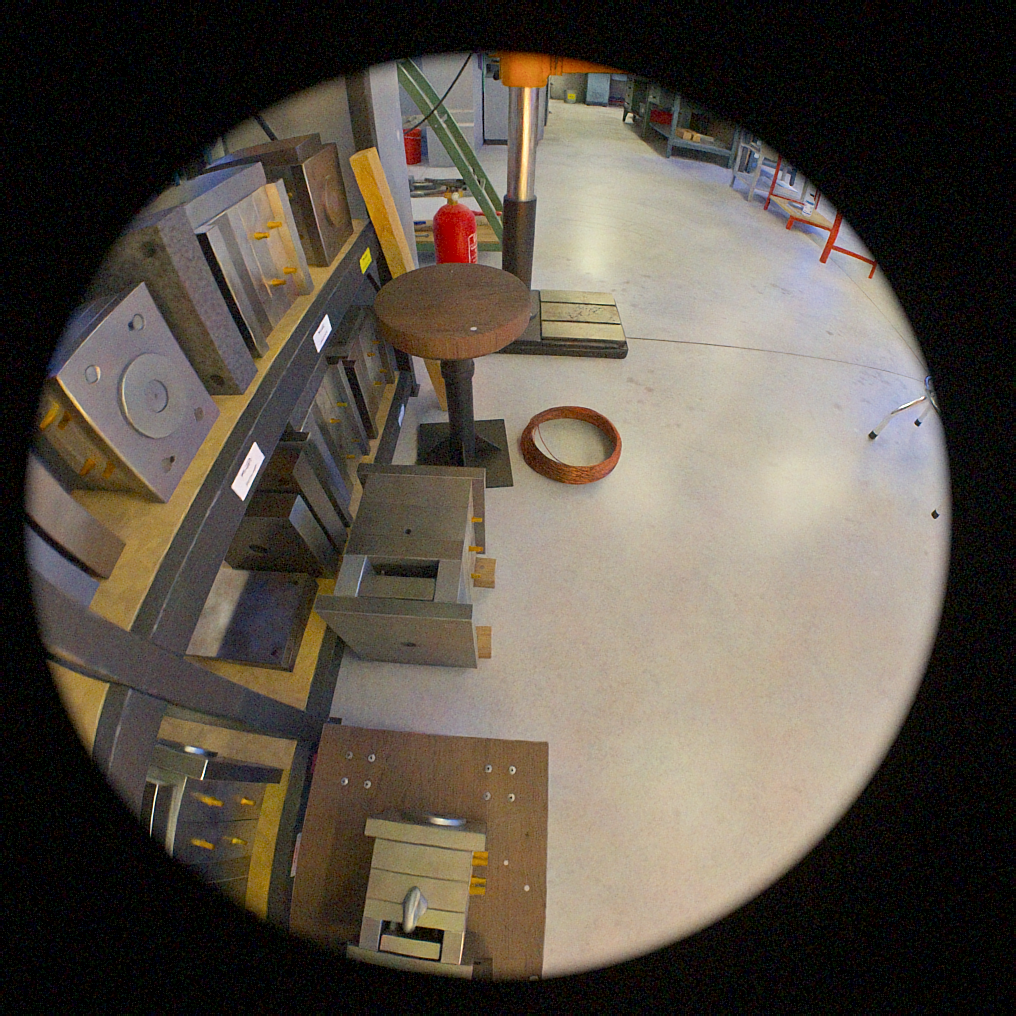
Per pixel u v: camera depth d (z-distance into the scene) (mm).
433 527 687
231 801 560
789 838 667
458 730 816
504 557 1044
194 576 416
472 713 835
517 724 822
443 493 728
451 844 466
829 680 846
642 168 3263
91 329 317
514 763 652
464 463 1162
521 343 1508
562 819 722
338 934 500
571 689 861
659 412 1353
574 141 3899
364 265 849
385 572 702
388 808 613
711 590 986
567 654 903
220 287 500
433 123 1470
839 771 730
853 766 730
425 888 437
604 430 1279
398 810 611
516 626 941
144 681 337
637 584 998
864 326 1775
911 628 899
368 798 621
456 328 757
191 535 418
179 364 441
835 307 1862
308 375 652
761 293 1884
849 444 1279
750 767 757
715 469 1209
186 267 407
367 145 801
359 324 1039
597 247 2132
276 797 657
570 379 1452
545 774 642
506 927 516
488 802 619
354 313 1034
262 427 533
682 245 2194
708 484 1176
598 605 968
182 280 405
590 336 1496
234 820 564
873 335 1732
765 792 726
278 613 800
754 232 2420
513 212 1259
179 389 437
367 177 795
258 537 763
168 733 707
